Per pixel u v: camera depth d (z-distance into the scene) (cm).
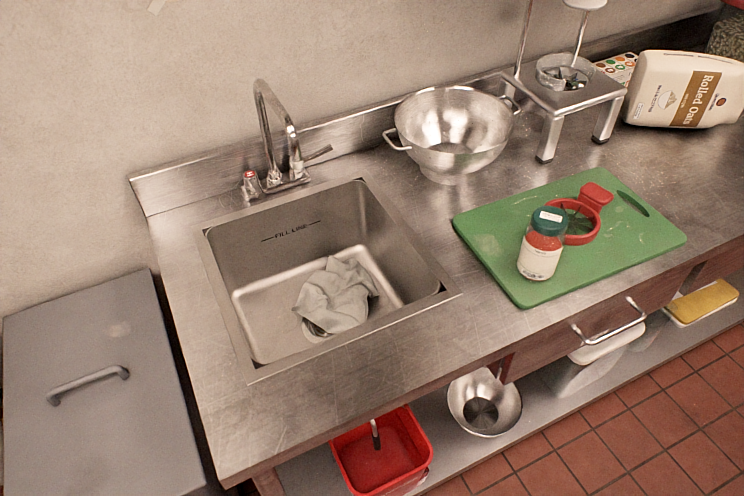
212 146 107.4
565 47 133.6
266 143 104.7
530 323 88.4
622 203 106.0
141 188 103.5
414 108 116.9
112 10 83.4
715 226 102.8
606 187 109.5
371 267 125.8
